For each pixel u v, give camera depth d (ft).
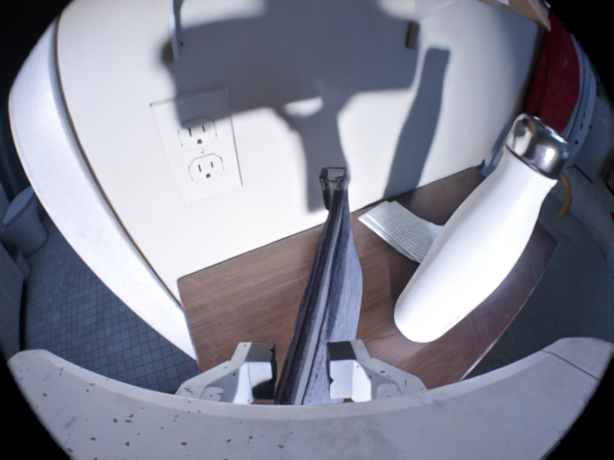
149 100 0.537
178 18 0.425
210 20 0.470
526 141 0.325
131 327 3.192
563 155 0.279
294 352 0.280
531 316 3.359
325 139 0.938
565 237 4.798
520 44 1.027
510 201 0.400
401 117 1.047
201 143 0.688
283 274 1.072
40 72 0.246
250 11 0.498
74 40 0.286
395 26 0.699
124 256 0.767
